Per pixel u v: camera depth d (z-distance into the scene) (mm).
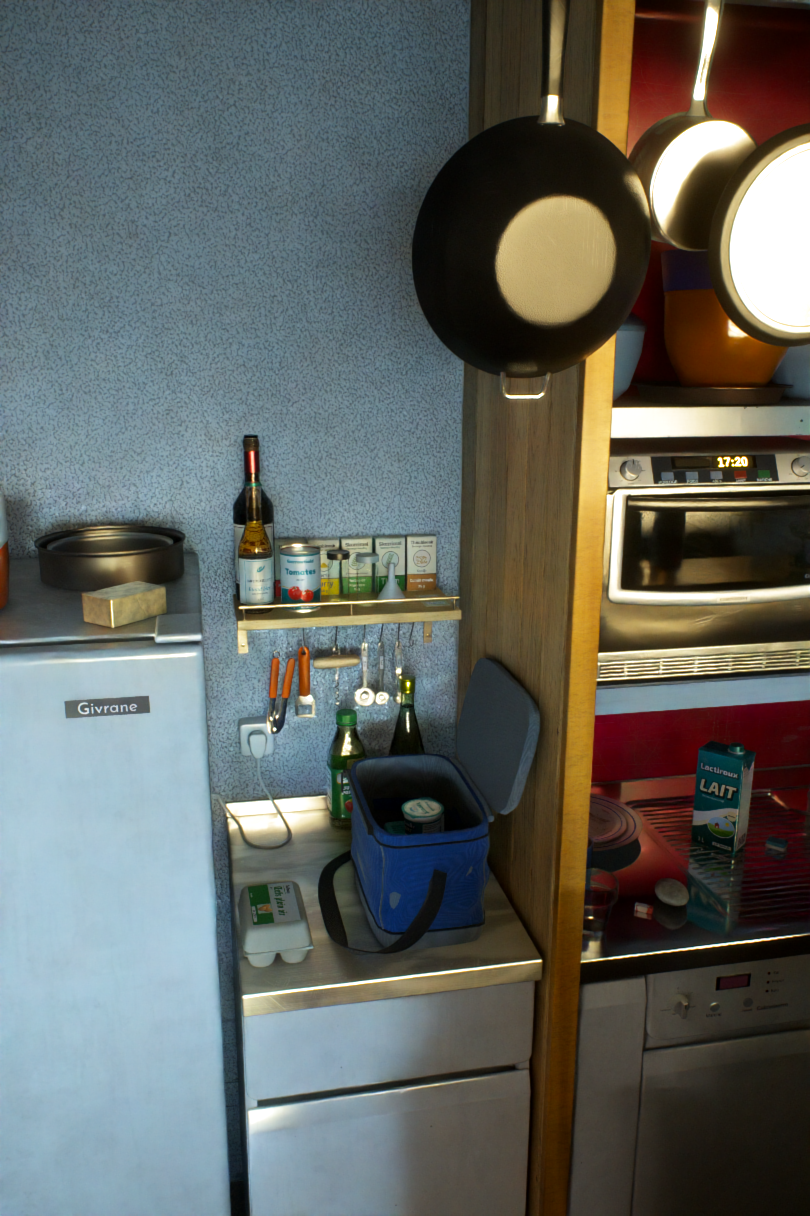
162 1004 1434
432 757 1840
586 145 1141
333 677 2029
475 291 1160
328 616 1789
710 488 1619
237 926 1668
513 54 1550
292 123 1756
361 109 1773
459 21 1770
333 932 1643
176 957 1420
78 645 1313
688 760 2249
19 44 1644
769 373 1763
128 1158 1486
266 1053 1549
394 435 1931
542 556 1529
